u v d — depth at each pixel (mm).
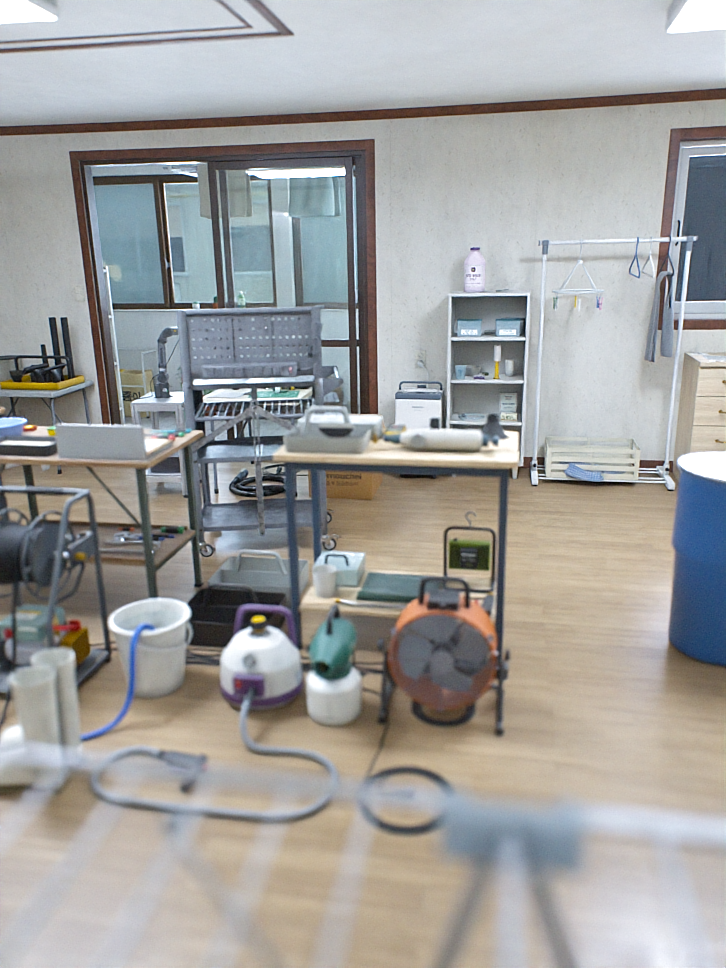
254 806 2126
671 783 2191
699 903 1798
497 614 2760
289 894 1837
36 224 5506
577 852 725
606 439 5114
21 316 5727
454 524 4270
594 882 1857
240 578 3446
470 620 2390
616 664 2811
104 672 2823
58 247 5524
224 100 4477
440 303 5144
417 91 4319
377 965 1654
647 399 5076
